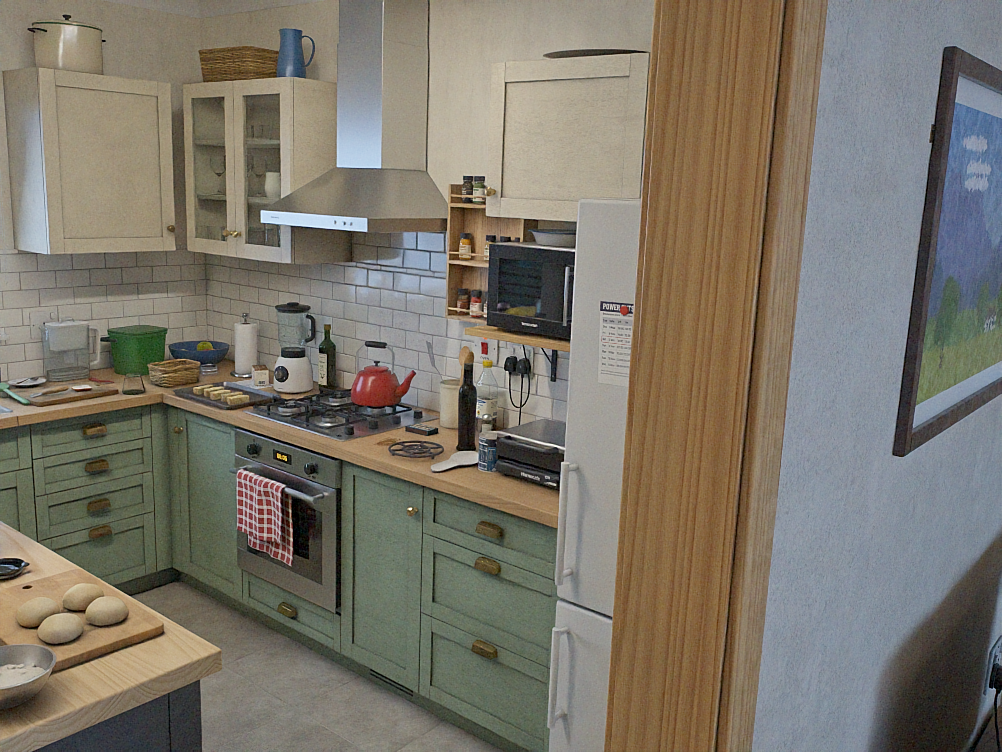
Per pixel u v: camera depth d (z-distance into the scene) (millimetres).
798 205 887
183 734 1784
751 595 950
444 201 3522
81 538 3720
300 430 3363
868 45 1007
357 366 3646
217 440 3729
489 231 3416
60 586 1983
